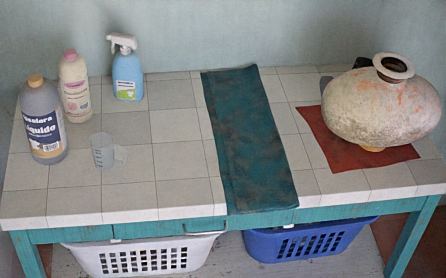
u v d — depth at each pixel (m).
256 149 1.652
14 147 1.652
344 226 1.852
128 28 1.790
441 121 2.259
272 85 1.884
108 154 1.638
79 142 1.672
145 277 1.992
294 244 2.102
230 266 2.033
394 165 1.628
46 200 1.509
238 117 1.751
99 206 1.499
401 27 1.903
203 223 1.596
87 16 1.740
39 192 1.529
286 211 1.604
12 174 1.574
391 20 1.878
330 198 1.556
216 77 1.890
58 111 1.504
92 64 1.870
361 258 2.061
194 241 1.793
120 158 1.628
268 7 1.795
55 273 1.992
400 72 1.529
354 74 1.549
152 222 1.567
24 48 1.790
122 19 1.764
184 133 1.708
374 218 1.865
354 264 2.042
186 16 1.785
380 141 1.553
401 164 1.632
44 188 1.540
